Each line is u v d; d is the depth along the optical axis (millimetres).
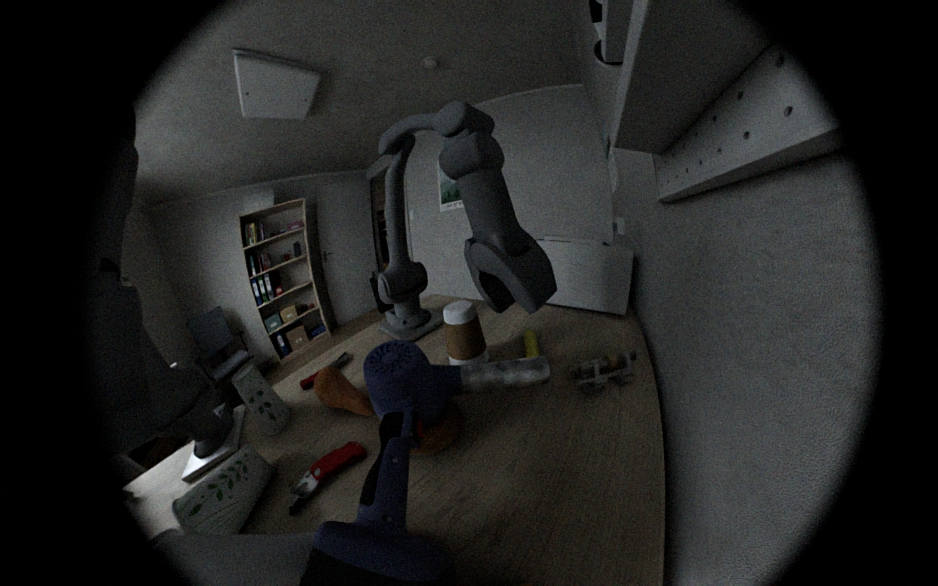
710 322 100
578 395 229
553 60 346
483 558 51
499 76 577
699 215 104
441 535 72
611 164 641
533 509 95
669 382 178
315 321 1911
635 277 514
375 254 2577
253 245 794
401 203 346
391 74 405
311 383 242
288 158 703
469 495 118
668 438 118
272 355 1264
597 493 91
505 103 889
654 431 126
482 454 168
